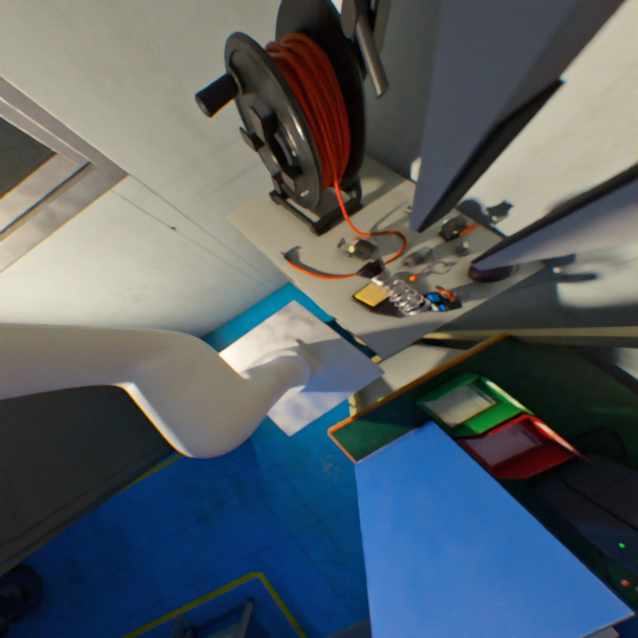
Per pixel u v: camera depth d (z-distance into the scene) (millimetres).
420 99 296
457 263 373
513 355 438
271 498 1151
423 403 452
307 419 383
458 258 374
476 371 447
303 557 1081
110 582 1261
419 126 326
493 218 358
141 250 534
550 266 353
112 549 1288
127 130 327
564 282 357
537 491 379
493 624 166
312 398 386
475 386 440
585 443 397
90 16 231
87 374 114
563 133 226
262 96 226
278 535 1119
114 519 1313
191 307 936
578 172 241
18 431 514
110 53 258
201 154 411
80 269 492
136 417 745
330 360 390
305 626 1037
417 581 218
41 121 278
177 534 1224
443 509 267
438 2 216
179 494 1255
